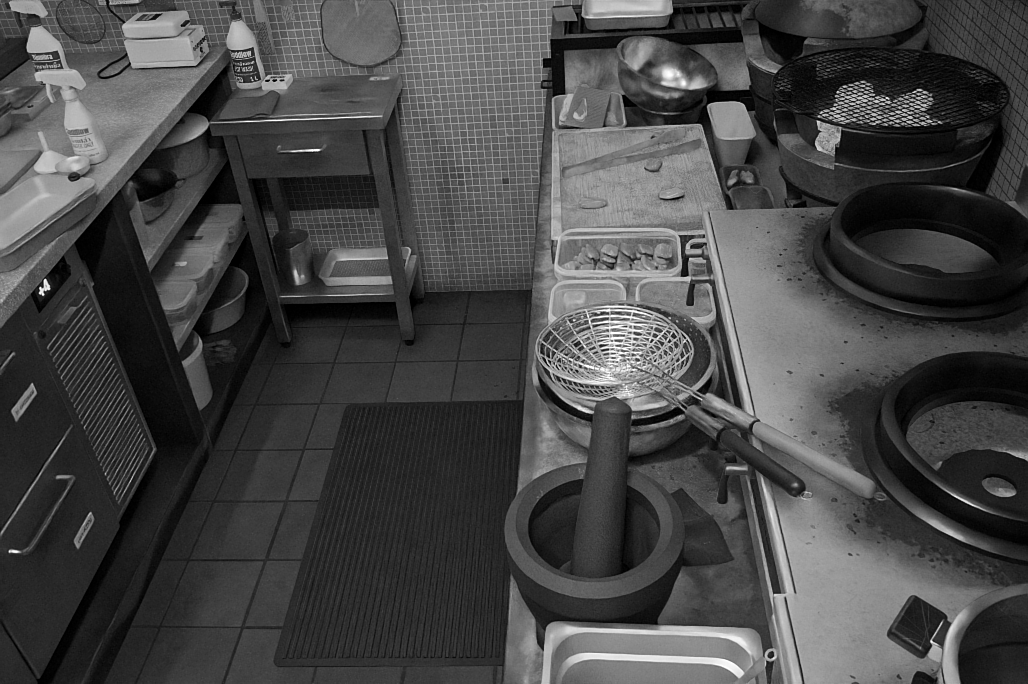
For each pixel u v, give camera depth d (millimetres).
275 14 2713
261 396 2853
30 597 1838
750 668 933
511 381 2831
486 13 2676
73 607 1988
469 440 2625
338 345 3042
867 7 1971
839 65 1840
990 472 1175
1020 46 1660
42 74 2029
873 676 870
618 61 2291
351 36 2707
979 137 1635
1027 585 771
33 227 1785
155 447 2405
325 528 2389
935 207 1564
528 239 3116
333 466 2577
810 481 1119
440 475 2520
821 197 1756
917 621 770
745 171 2060
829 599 942
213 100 2820
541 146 2913
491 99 2830
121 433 2233
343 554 2314
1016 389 1214
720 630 977
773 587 1122
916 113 1635
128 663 2104
